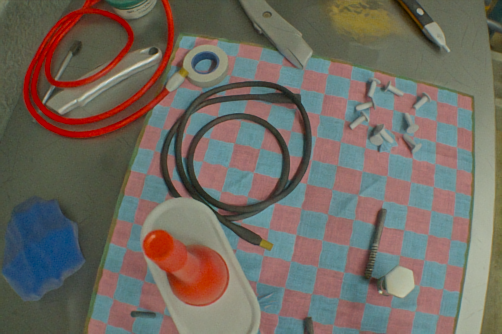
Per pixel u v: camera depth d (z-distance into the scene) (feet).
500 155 4.522
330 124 1.535
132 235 1.405
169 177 1.453
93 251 1.389
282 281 1.352
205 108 1.558
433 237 1.386
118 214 1.430
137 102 1.581
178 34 1.688
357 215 1.419
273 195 1.422
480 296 1.315
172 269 0.551
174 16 1.723
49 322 1.298
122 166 1.494
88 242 1.399
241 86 1.574
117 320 1.304
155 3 1.743
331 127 1.530
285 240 1.397
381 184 1.458
